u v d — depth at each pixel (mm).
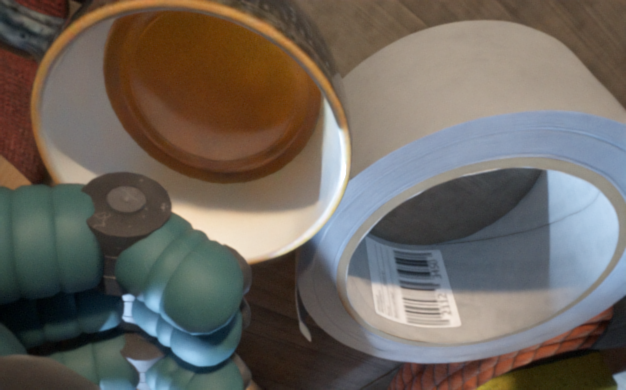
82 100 97
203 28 96
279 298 217
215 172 124
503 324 157
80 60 90
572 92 98
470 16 123
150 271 55
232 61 102
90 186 57
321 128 110
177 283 54
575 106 94
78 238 52
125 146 112
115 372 72
